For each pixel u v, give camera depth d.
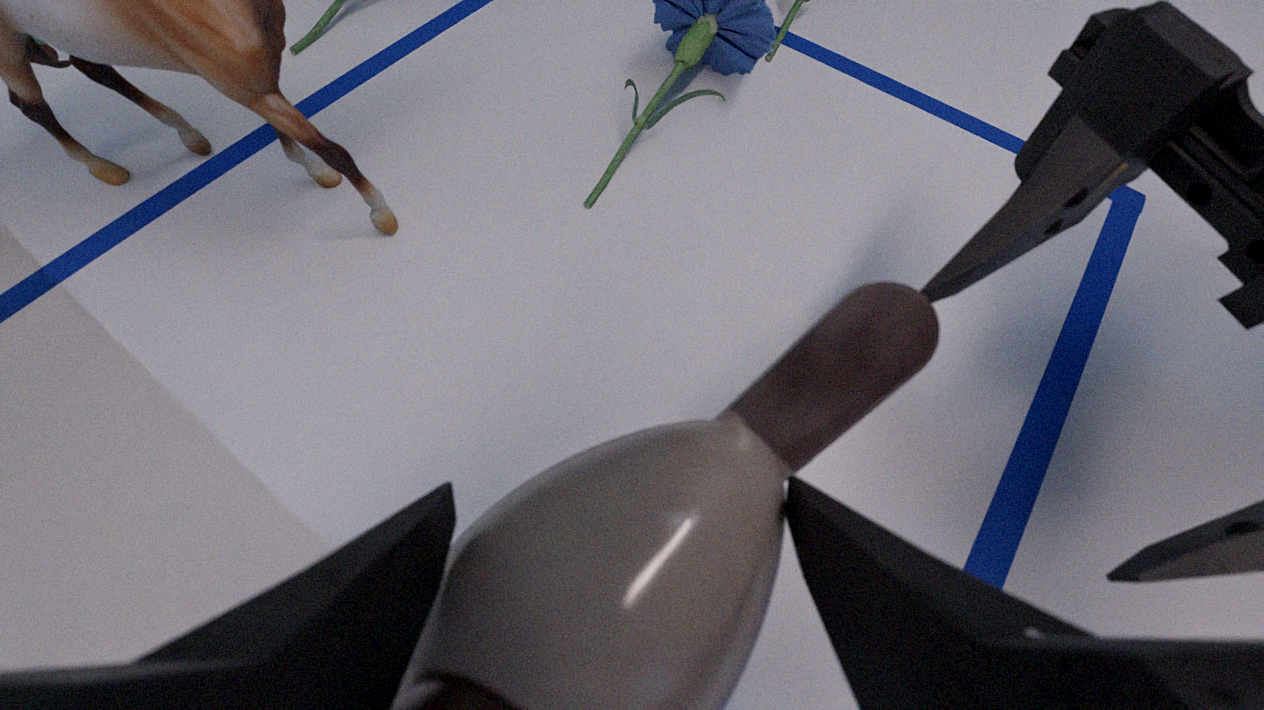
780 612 0.191
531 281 0.252
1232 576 0.204
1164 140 0.138
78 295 0.237
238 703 0.061
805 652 0.186
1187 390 0.241
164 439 0.209
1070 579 0.201
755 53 0.303
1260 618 0.197
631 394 0.227
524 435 0.217
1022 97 0.333
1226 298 0.138
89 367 0.221
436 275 0.251
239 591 0.186
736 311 0.249
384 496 0.203
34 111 0.226
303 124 0.206
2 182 0.265
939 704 0.074
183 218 0.259
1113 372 0.244
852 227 0.276
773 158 0.297
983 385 0.237
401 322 0.238
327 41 0.326
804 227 0.275
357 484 0.205
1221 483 0.221
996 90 0.335
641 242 0.265
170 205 0.262
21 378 0.218
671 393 0.229
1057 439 0.227
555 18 0.347
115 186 0.267
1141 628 0.194
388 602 0.092
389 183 0.275
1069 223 0.166
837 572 0.099
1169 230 0.287
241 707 0.062
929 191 0.291
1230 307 0.138
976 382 0.238
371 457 0.210
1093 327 0.254
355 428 0.215
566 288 0.251
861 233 0.275
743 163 0.294
